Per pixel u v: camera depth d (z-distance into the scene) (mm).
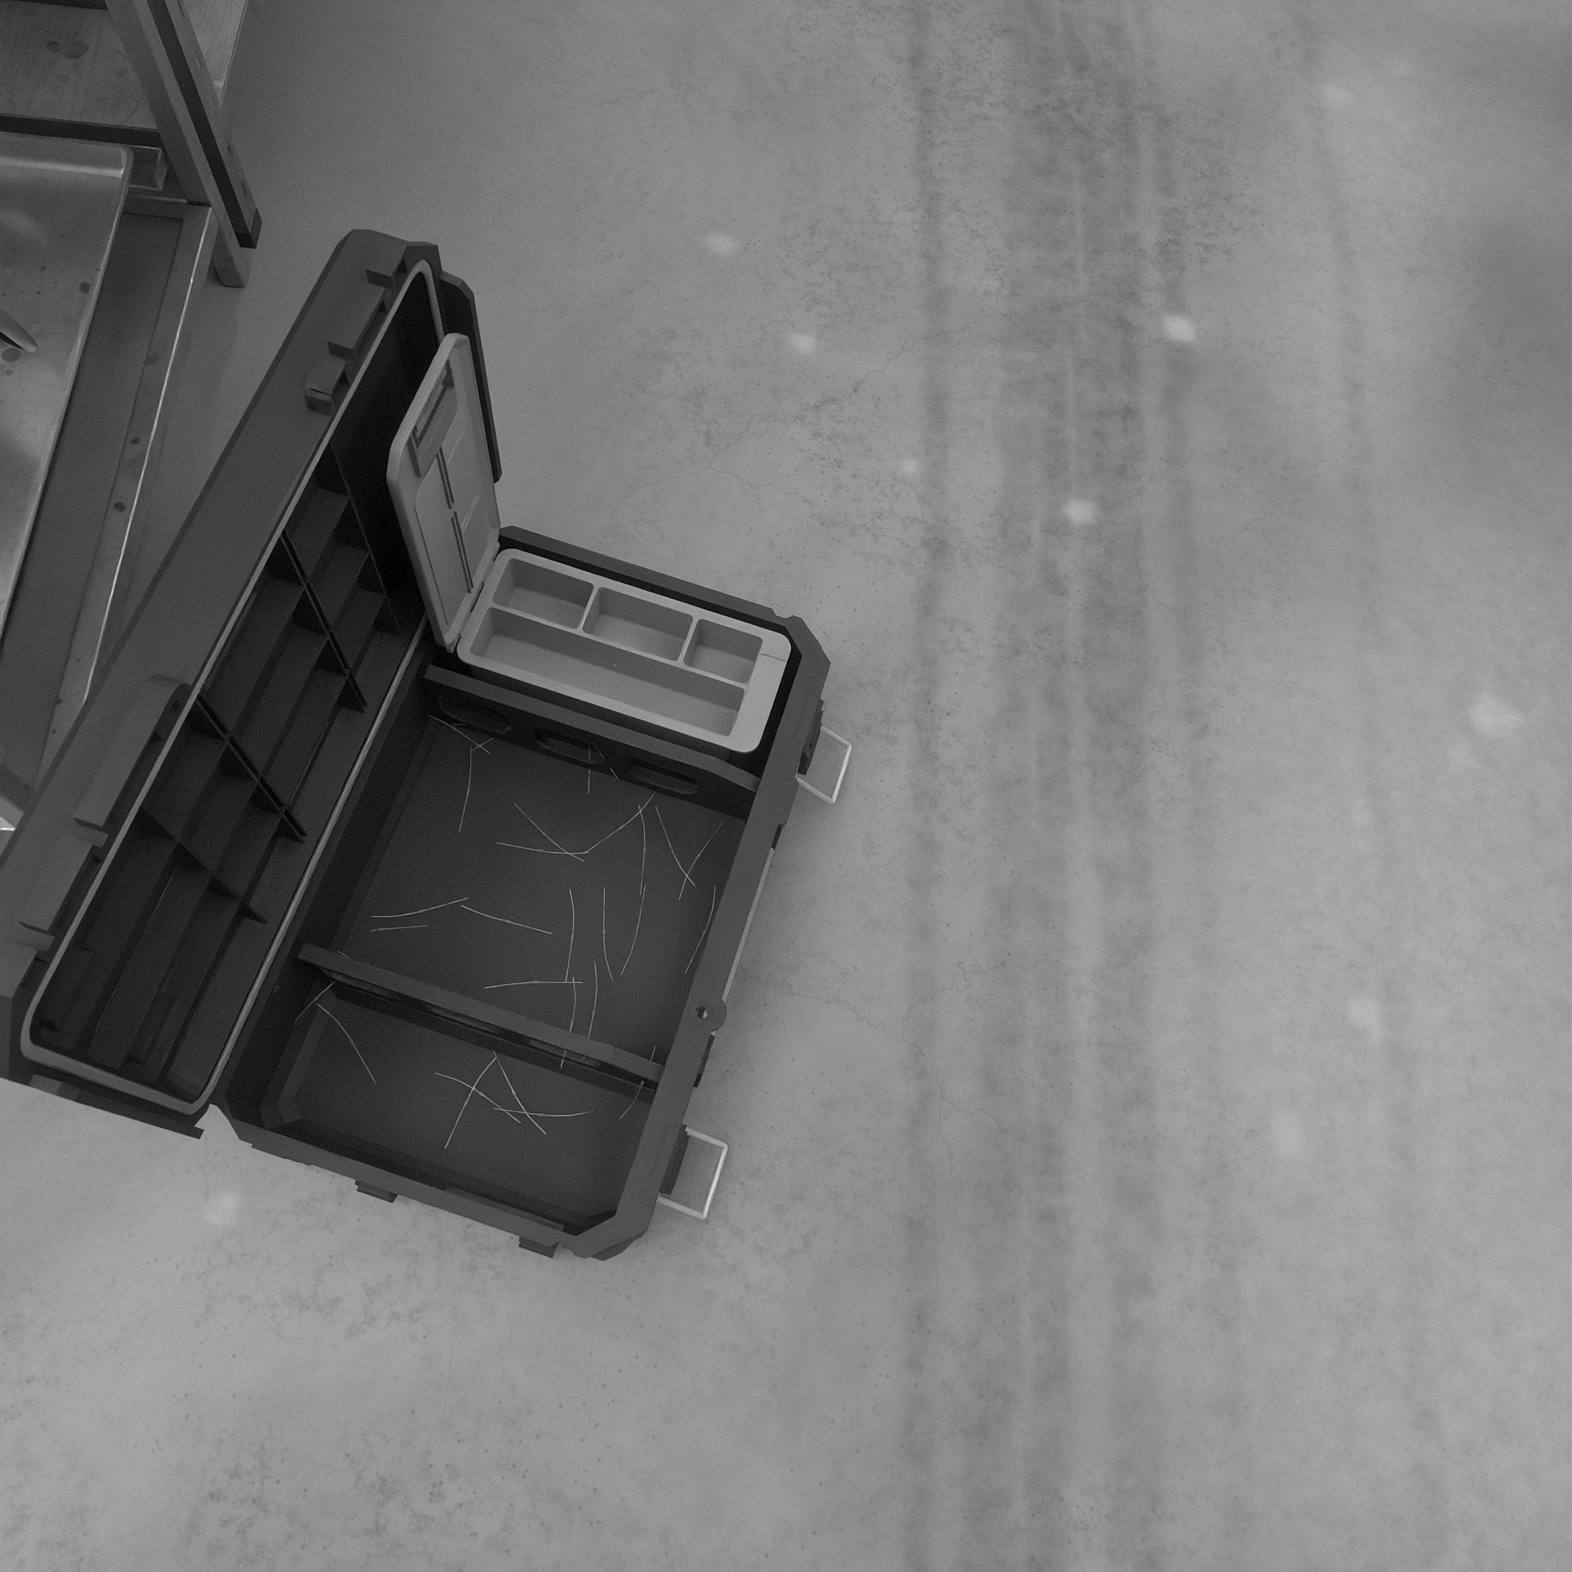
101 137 1246
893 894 1173
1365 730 1263
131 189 1240
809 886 1170
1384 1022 1164
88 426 1280
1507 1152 1132
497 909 1119
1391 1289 1085
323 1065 1074
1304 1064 1146
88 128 1236
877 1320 1049
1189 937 1179
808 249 1417
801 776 1206
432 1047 1085
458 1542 976
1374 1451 1042
